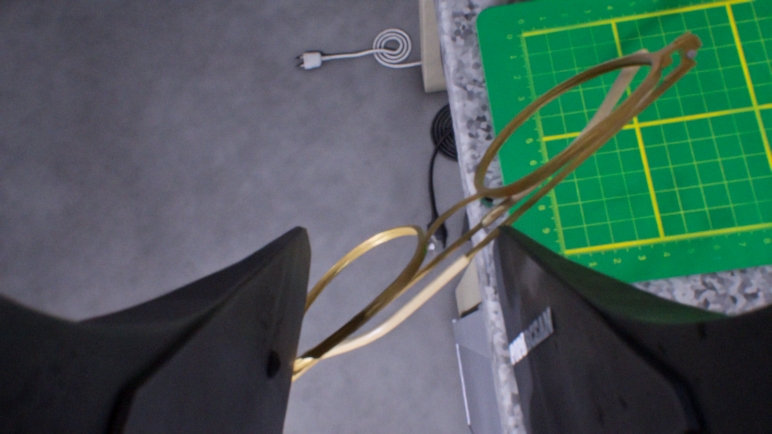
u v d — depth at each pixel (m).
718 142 0.239
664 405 0.060
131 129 1.197
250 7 1.238
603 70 0.152
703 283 0.231
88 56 1.238
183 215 1.152
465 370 0.814
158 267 1.133
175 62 1.222
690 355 0.056
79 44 1.245
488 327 0.245
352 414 1.054
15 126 1.215
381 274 1.103
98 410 0.054
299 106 1.185
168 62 1.223
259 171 1.161
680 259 0.231
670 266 0.230
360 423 1.050
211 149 1.177
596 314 0.079
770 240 0.230
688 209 0.235
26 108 1.222
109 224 1.158
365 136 1.162
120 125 1.201
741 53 0.247
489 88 0.251
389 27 1.208
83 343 0.051
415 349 1.071
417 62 1.182
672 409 0.059
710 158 0.238
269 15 1.231
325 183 1.147
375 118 1.169
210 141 1.181
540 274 0.105
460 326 0.719
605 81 0.248
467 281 0.733
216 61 1.217
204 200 1.156
